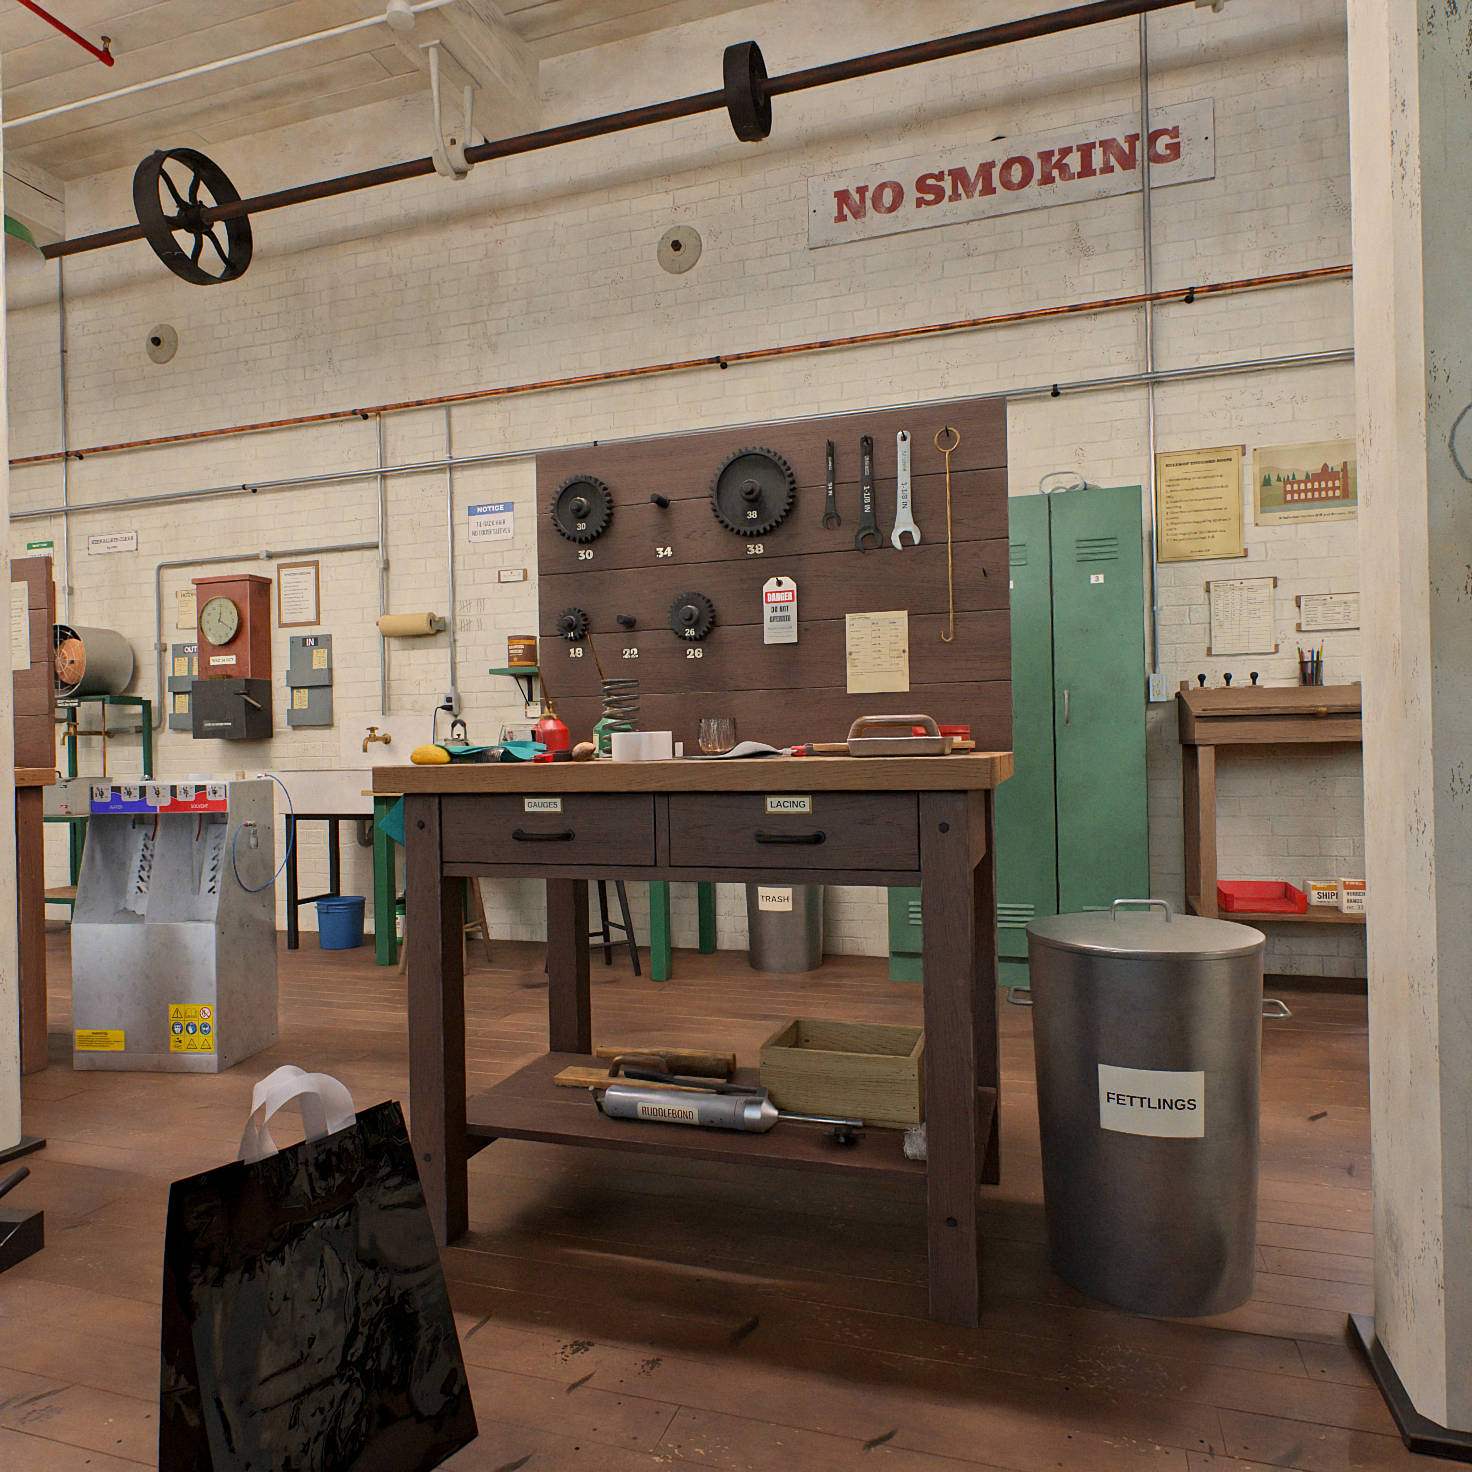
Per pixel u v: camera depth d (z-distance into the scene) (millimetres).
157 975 2944
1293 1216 1920
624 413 4706
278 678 5322
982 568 2104
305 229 5256
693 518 2346
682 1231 1910
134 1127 2506
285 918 5315
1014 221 4165
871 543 2218
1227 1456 1284
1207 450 3932
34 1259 1852
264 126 5230
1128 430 4034
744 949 4538
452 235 4985
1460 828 1286
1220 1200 1592
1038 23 3581
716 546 2329
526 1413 1394
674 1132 1869
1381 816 1424
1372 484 1434
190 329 5492
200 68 4312
